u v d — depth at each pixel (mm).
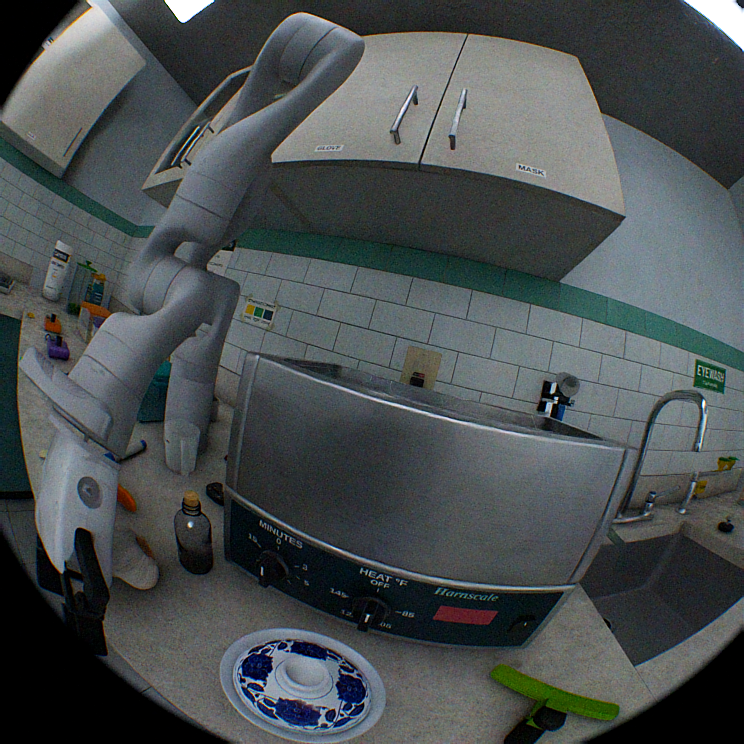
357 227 638
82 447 63
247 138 176
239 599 117
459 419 161
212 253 315
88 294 660
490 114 374
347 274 691
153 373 155
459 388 595
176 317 176
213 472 317
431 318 636
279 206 600
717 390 442
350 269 692
